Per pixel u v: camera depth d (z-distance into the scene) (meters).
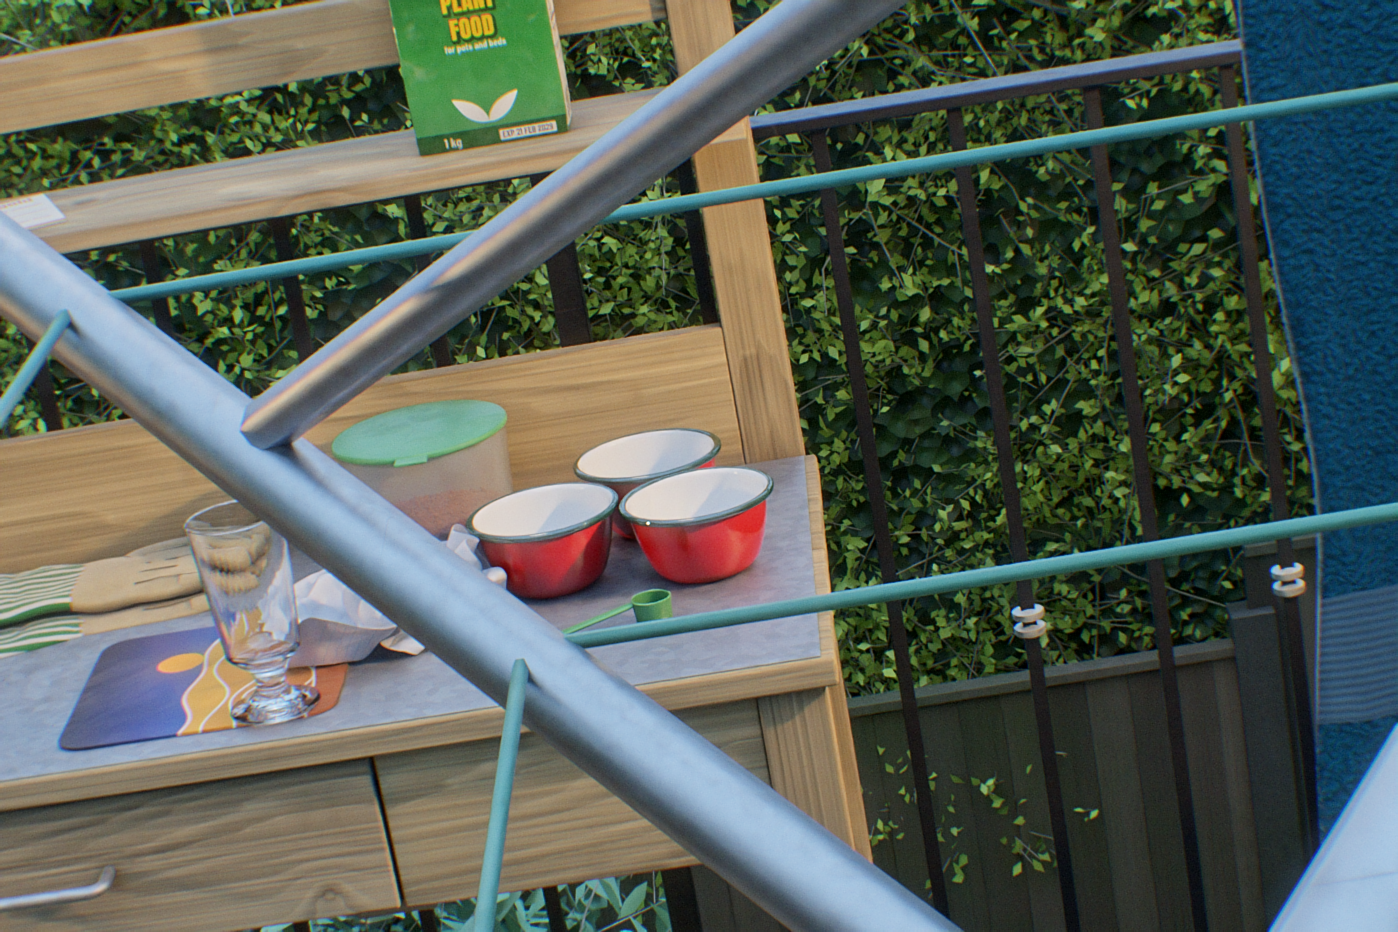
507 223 0.715
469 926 6.614
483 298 0.737
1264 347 2.883
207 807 2.430
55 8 7.248
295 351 7.661
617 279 7.560
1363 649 0.992
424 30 2.642
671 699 2.389
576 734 0.751
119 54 2.731
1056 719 7.701
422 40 2.644
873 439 2.910
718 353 2.799
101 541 2.852
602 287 7.640
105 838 2.438
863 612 7.821
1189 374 7.710
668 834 0.742
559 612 2.558
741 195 0.850
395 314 0.752
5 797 2.415
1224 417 7.787
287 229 2.856
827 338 7.726
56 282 0.858
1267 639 7.596
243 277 0.857
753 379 2.806
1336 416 0.971
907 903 0.709
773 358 2.800
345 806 2.429
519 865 2.446
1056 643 7.943
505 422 2.704
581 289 2.863
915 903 0.710
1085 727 7.714
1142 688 7.678
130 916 2.458
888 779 7.747
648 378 2.806
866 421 2.905
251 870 2.445
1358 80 0.943
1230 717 7.700
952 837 7.796
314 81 7.575
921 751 3.000
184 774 2.409
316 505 0.799
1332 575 0.984
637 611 2.494
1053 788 3.011
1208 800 7.767
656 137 0.671
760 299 2.784
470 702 2.411
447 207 7.553
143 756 2.416
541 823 2.436
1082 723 7.710
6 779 2.417
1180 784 3.010
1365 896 0.209
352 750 2.402
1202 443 7.797
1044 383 7.646
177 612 2.697
